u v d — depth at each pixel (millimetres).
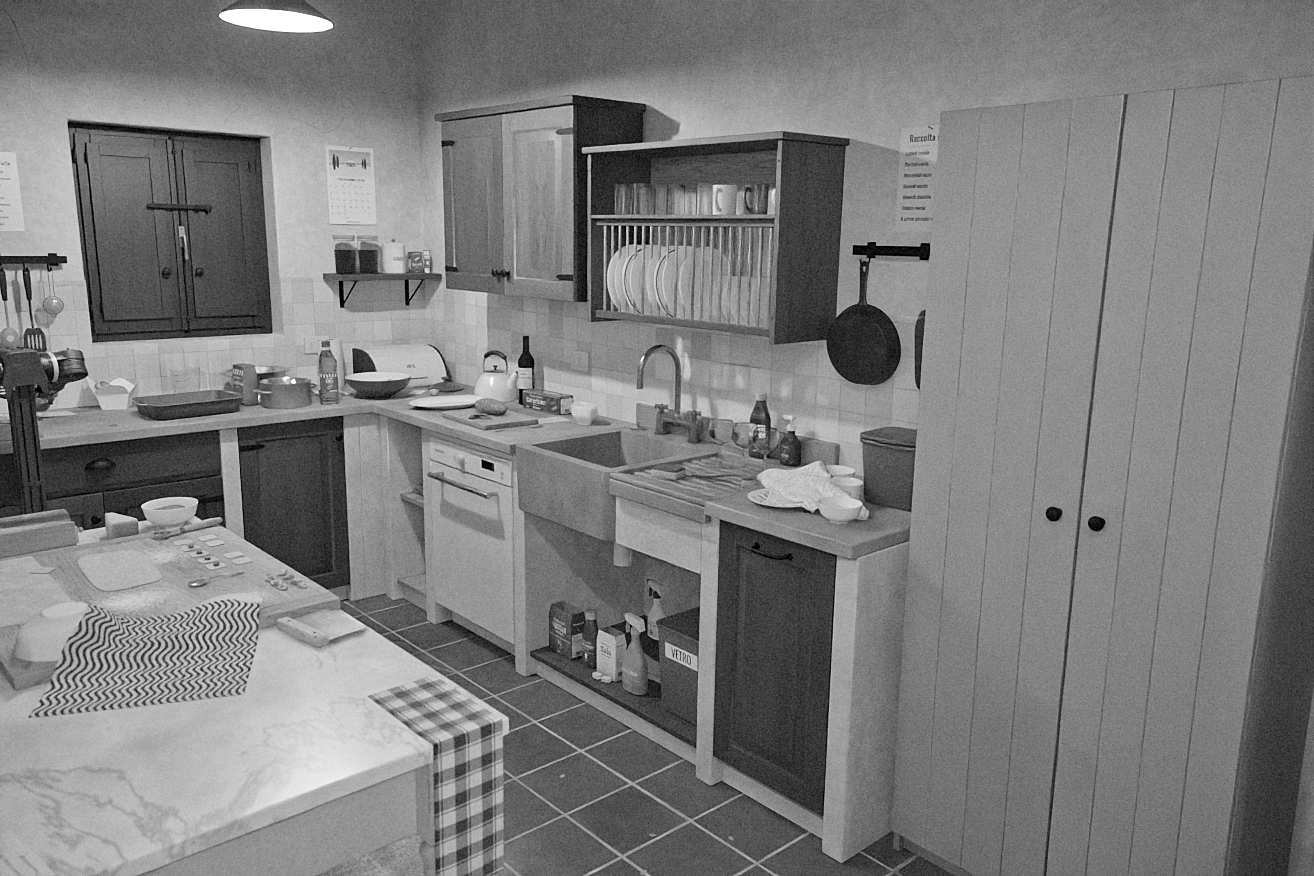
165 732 1627
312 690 1775
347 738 1611
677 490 3017
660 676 3347
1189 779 2147
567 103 3575
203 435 3994
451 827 1638
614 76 3904
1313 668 2332
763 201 3181
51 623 1856
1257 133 1908
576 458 3419
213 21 4339
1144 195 2068
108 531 2593
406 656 1919
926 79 2904
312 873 1578
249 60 4458
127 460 3826
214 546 2482
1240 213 1944
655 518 3116
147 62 4199
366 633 2024
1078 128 2151
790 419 3340
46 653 1830
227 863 1482
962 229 2378
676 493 2991
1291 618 2157
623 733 3393
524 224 3893
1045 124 2202
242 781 1486
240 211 4623
